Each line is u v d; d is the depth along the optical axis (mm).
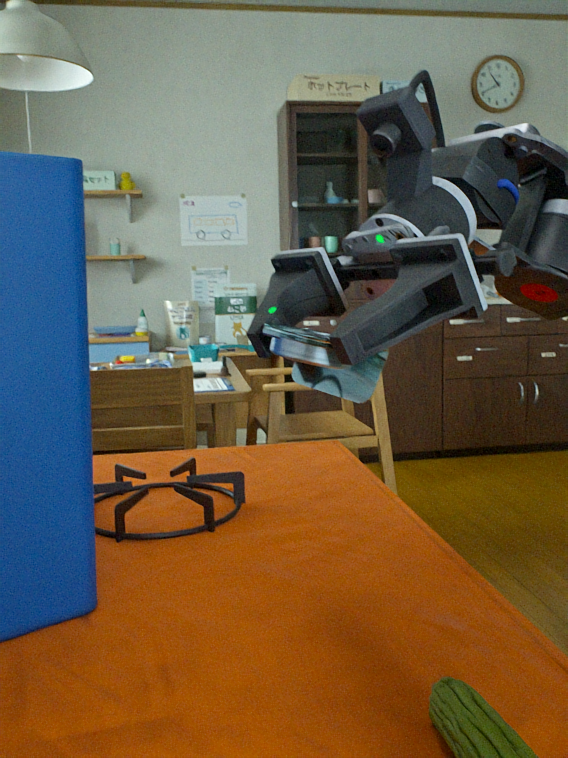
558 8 3771
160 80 3599
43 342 522
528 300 512
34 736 425
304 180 3766
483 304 373
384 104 408
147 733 425
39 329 518
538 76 3899
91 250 3665
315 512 810
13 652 521
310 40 3684
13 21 1866
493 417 3694
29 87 2190
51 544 546
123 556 696
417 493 3163
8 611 531
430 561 666
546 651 505
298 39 3674
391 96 409
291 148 3454
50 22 1920
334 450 1091
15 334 508
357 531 748
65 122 3558
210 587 622
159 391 1628
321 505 834
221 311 3676
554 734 415
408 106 404
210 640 532
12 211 496
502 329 3632
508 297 520
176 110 3631
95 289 3696
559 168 487
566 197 514
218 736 421
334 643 523
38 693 469
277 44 3662
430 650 510
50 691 471
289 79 3696
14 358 510
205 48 3610
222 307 3674
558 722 426
